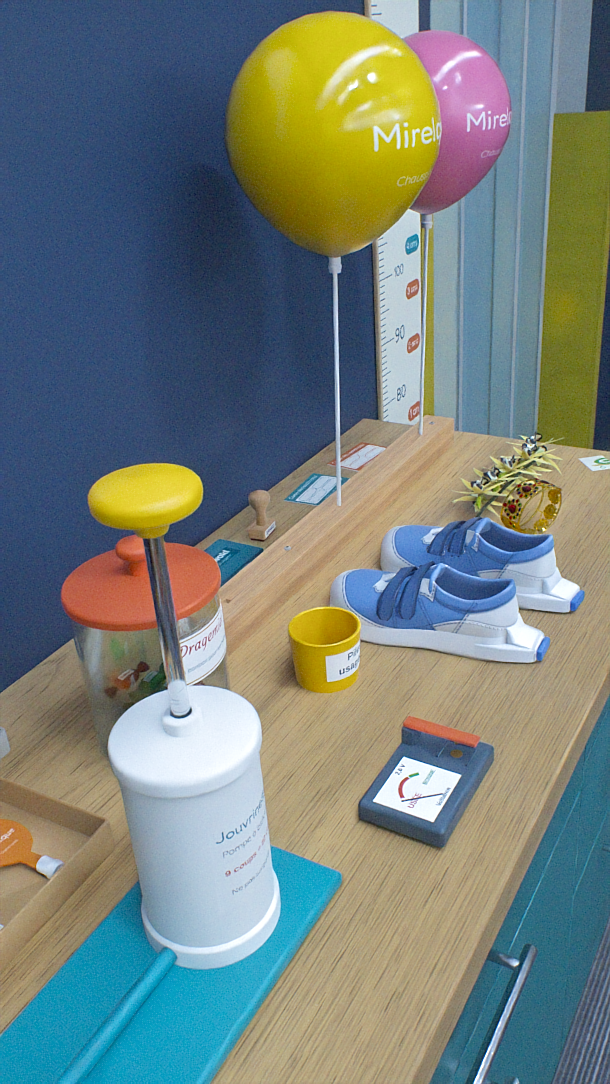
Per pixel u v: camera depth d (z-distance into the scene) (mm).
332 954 645
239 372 1192
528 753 806
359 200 901
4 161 825
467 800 747
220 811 572
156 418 1066
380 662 933
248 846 599
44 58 842
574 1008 1344
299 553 1054
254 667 940
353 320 1428
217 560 1100
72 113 881
